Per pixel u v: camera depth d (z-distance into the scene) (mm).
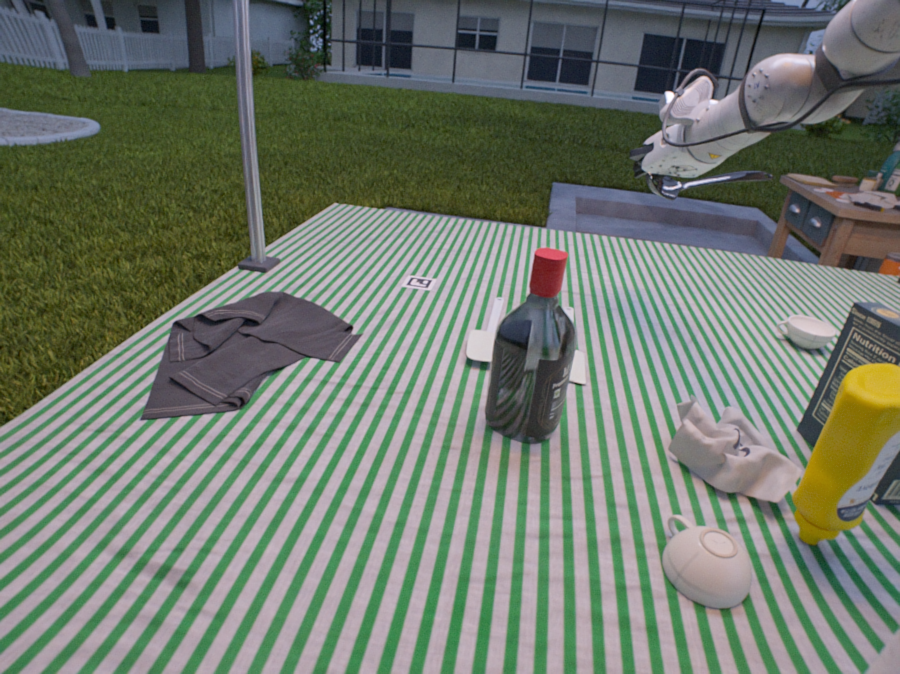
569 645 407
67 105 7352
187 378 674
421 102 10529
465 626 417
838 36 487
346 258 1127
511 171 4922
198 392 656
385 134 6499
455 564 469
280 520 497
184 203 3284
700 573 444
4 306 2264
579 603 442
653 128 9515
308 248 1164
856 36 476
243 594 425
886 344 557
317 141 5639
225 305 834
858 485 441
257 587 432
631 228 4048
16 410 1739
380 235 1285
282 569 450
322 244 1194
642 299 1046
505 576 462
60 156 4247
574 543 499
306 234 1248
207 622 399
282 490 531
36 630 386
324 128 6517
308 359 755
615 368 797
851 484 439
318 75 14526
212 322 817
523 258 1213
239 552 461
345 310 904
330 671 375
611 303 1017
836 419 432
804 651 413
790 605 448
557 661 395
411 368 753
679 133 747
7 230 2855
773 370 827
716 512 546
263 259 1046
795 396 762
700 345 886
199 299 900
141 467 541
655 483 580
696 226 4220
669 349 865
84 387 653
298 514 506
